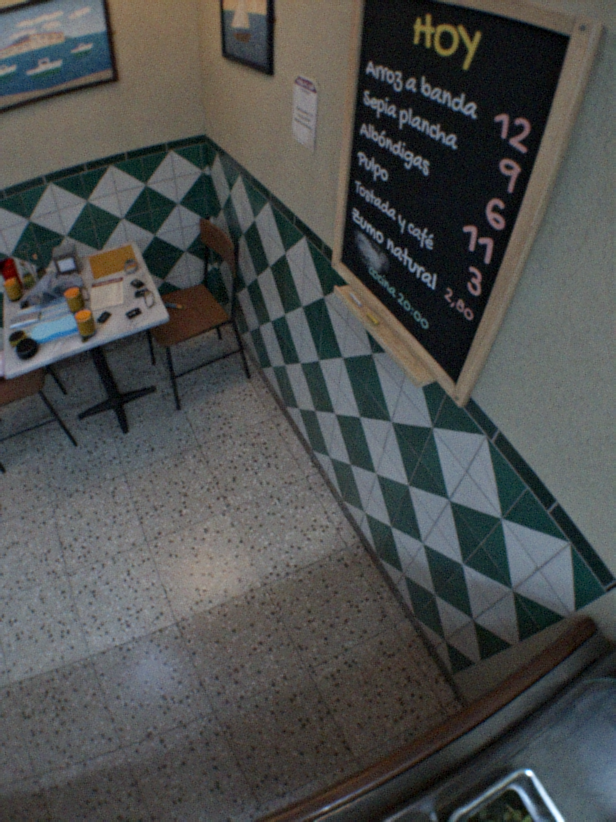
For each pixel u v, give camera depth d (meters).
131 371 2.629
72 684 1.616
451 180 0.785
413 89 0.753
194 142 2.003
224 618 1.833
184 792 1.407
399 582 1.807
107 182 1.952
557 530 0.883
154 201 2.151
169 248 2.403
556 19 0.433
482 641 1.328
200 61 1.692
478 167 0.712
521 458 0.925
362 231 1.134
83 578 1.893
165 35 1.534
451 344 0.989
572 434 0.771
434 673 1.714
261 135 1.464
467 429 1.070
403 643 1.790
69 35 1.344
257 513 2.127
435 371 1.066
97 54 1.464
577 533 0.830
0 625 1.724
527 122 0.579
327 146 1.135
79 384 2.562
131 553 1.980
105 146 1.812
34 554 1.939
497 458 1.000
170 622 1.809
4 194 1.728
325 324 1.590
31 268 1.893
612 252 0.566
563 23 0.428
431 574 1.514
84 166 1.835
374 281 1.178
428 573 1.533
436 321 1.007
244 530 2.075
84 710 1.559
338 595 1.910
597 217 0.564
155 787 1.408
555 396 0.781
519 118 0.588
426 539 1.463
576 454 0.776
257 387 2.579
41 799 1.317
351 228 1.175
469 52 0.598
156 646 1.744
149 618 1.812
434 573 1.490
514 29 0.505
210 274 2.666
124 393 2.529
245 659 1.736
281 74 1.173
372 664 1.738
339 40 0.881
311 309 1.650
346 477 1.944
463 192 0.772
